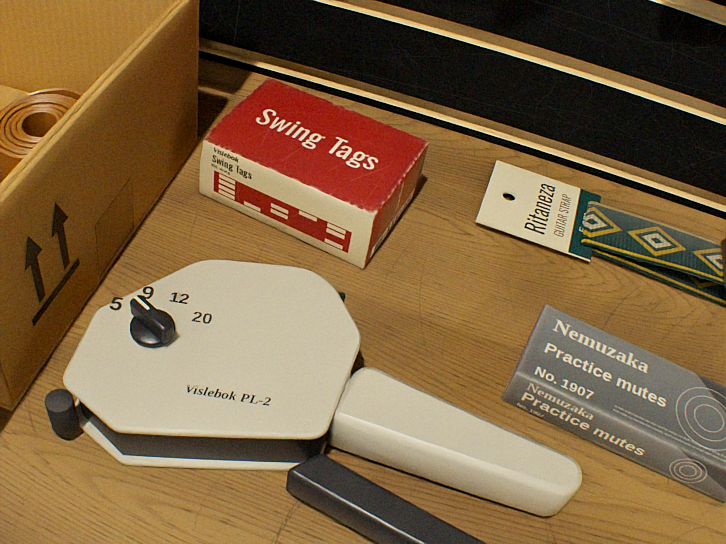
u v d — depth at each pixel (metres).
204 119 0.606
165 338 0.393
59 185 0.391
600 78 0.549
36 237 0.383
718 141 0.536
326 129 0.527
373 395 0.393
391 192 0.486
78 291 0.452
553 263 0.521
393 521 0.348
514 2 0.534
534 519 0.383
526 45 0.567
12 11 0.560
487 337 0.471
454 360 0.457
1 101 0.599
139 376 0.386
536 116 0.587
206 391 0.383
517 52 0.564
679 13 0.488
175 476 0.389
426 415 0.386
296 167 0.496
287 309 0.425
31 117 0.511
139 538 0.362
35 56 0.583
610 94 0.549
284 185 0.494
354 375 0.403
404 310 0.482
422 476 0.390
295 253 0.511
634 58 0.524
